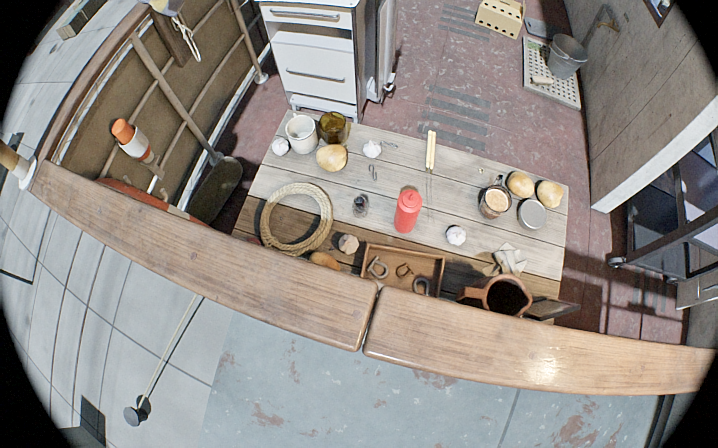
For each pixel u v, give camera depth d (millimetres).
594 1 1812
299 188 934
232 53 1715
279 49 1470
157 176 1368
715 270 1105
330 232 920
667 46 957
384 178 971
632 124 1365
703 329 1258
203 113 1650
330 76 1579
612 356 472
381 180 969
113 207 586
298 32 1433
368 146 959
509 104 2010
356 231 920
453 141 1909
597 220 1737
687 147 956
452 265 885
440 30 2251
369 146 957
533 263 881
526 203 906
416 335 506
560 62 1915
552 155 1884
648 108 1198
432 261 883
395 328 511
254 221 932
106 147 1027
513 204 941
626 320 1519
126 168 1189
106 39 813
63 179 617
